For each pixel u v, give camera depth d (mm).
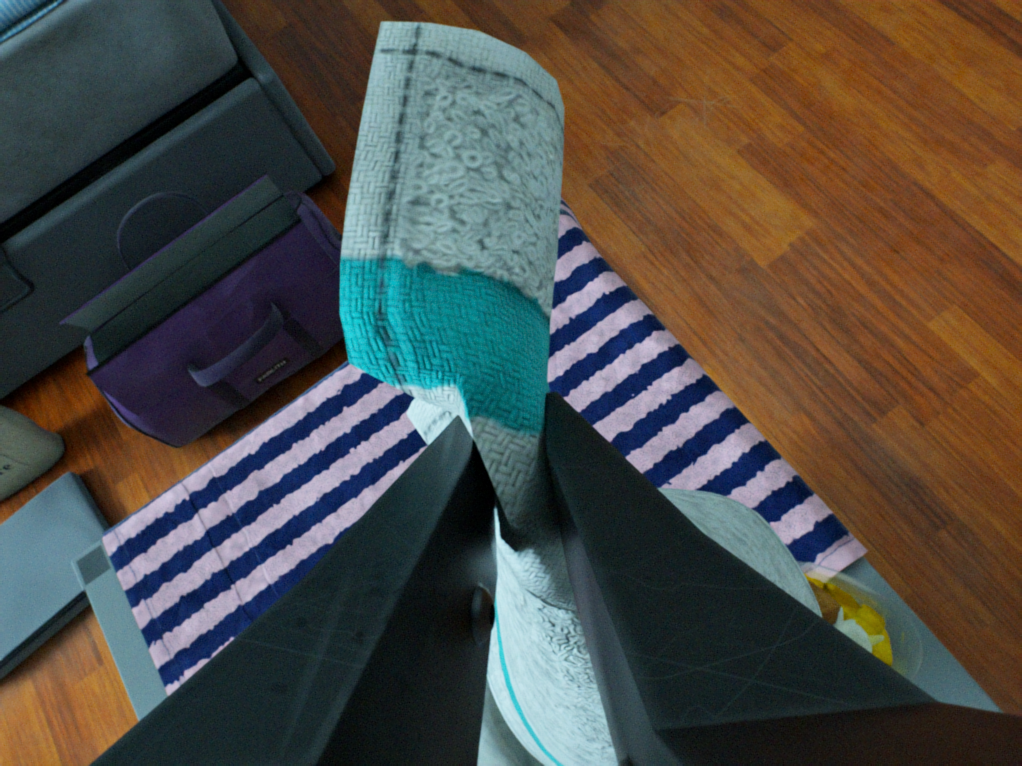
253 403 1559
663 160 1586
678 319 1455
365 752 55
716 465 458
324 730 51
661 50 1688
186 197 1429
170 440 1448
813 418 1343
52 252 1444
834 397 1350
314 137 1593
